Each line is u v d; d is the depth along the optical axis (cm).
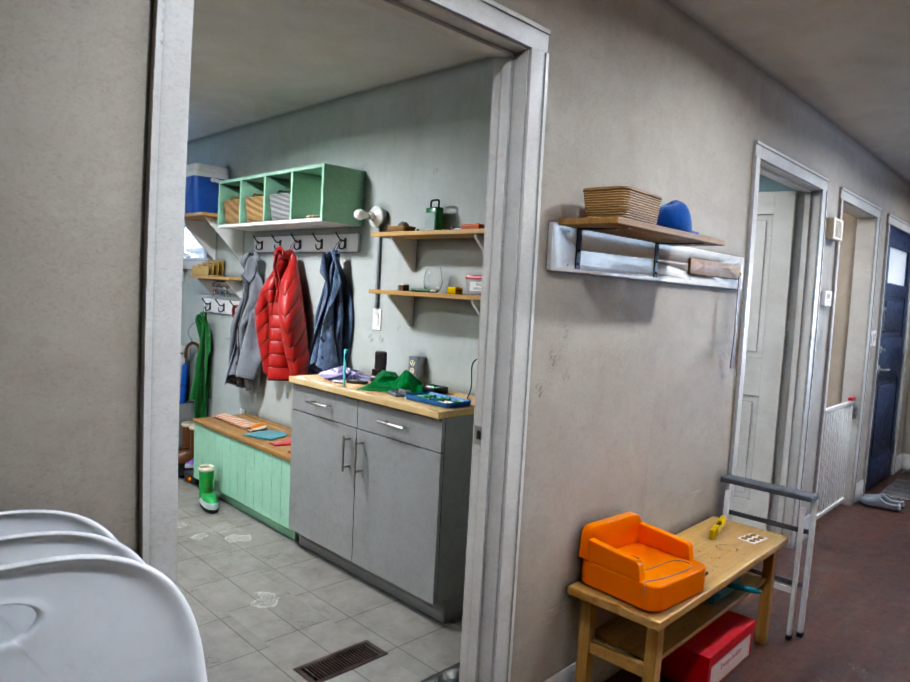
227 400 484.4
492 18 170.0
